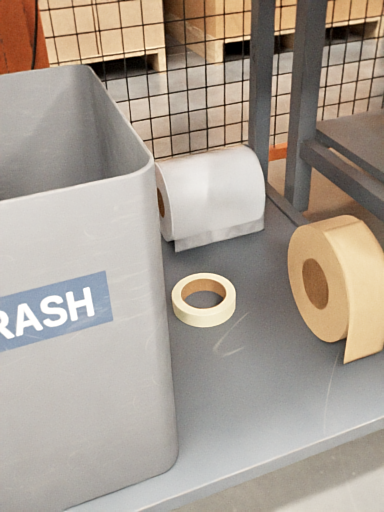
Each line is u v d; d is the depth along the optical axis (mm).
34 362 469
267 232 1046
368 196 1002
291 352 775
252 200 993
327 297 738
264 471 639
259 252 990
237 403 703
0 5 987
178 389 729
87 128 737
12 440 508
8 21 1005
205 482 612
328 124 1225
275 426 670
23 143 721
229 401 707
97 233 424
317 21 1075
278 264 956
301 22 1086
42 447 527
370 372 735
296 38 1118
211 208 970
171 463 622
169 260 985
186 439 661
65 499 581
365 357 759
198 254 996
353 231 716
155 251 462
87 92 705
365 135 1161
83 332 471
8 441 507
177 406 705
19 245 406
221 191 967
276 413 687
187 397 716
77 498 588
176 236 990
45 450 531
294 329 814
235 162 985
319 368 746
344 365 748
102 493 599
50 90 698
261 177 987
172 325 837
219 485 620
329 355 766
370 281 690
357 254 694
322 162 1137
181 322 841
